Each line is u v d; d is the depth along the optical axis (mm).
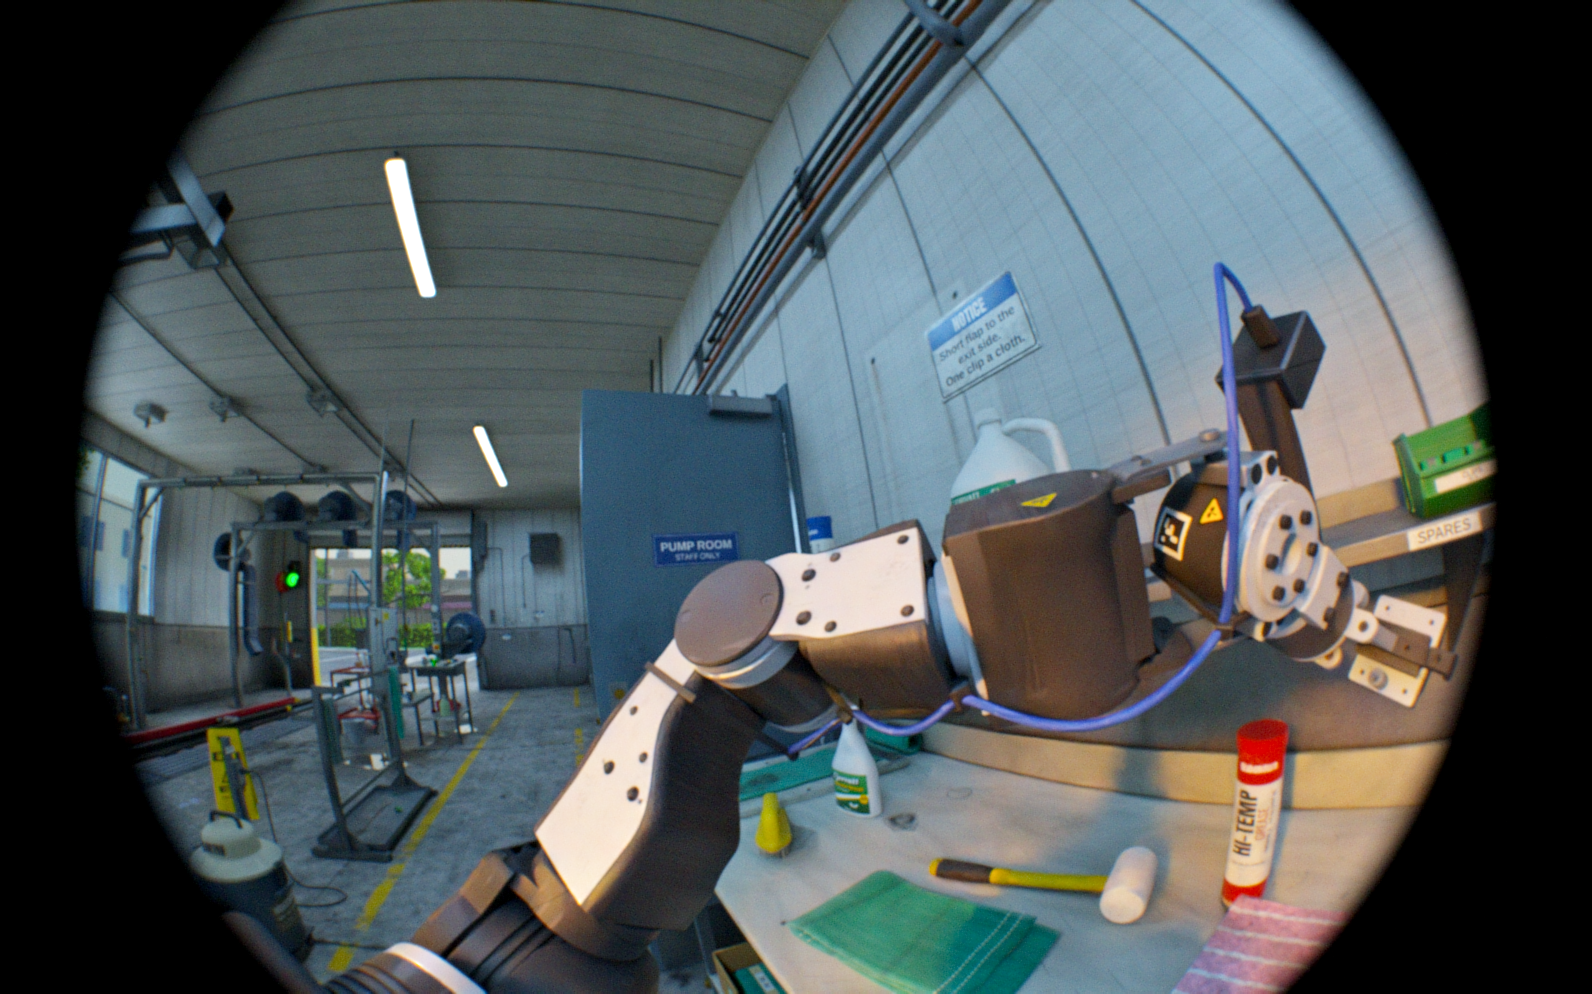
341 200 1564
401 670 2611
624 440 1538
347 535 5164
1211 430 138
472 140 1596
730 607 204
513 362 3717
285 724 3341
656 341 3853
